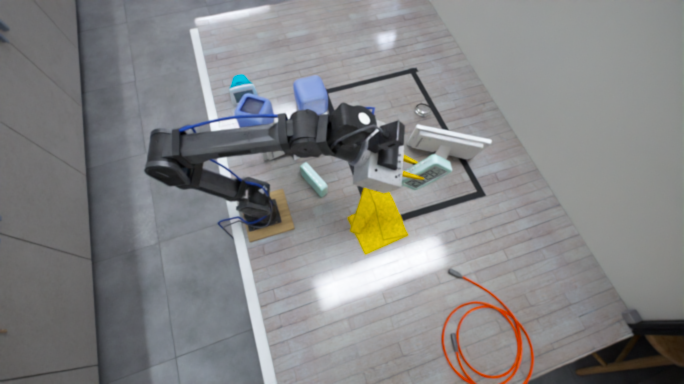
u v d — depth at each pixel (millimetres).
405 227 977
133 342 1544
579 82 852
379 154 632
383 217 983
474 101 1180
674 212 725
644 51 694
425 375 820
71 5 2233
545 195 1036
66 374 1236
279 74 1199
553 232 987
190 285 1659
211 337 1565
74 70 2000
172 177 610
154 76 2195
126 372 1494
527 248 963
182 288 1651
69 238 1487
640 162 764
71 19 2169
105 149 1957
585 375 1555
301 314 868
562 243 974
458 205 1012
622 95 761
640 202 790
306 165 977
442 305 890
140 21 2398
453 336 848
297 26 1303
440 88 1199
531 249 963
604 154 842
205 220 1800
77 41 2155
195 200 1845
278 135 561
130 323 1577
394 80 1207
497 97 1161
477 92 1198
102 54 2257
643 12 676
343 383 806
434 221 988
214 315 1605
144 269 1682
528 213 1009
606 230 898
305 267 918
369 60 1243
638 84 722
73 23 2179
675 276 761
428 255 944
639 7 681
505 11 1019
